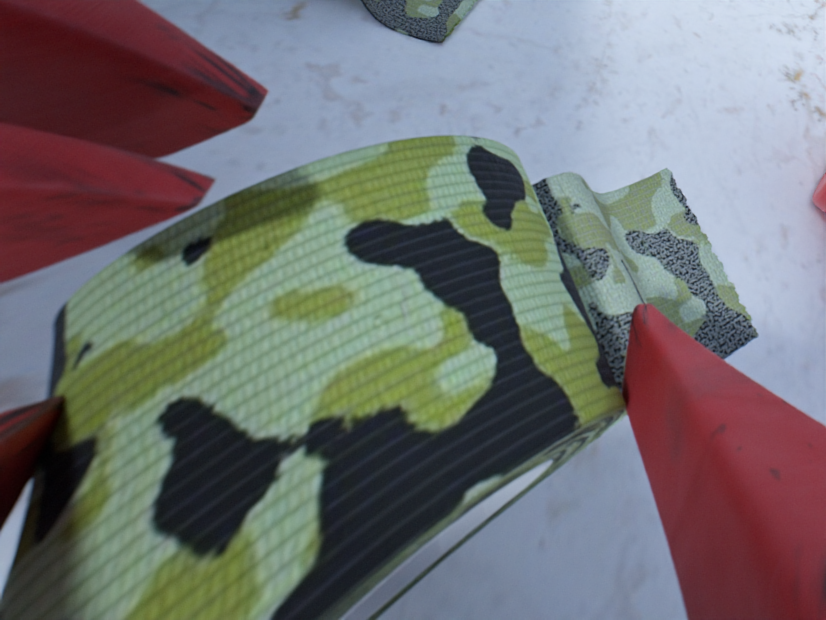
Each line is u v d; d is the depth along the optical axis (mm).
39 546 81
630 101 233
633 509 155
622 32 256
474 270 92
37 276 158
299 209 89
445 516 75
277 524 74
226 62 80
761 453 74
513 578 143
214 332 82
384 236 89
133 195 68
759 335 191
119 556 76
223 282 85
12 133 64
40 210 66
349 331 82
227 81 79
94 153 67
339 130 193
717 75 257
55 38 71
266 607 71
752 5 295
